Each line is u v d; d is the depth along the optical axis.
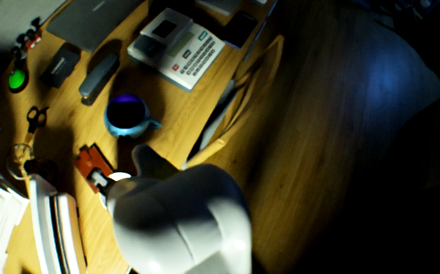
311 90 1.691
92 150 0.576
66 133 0.584
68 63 0.624
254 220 1.344
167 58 0.634
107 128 0.562
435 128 1.410
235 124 0.602
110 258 0.514
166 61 0.631
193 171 0.199
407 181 1.543
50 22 0.676
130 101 0.623
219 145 0.592
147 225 0.160
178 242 0.162
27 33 0.578
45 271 0.323
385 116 1.785
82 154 0.566
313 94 1.683
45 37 0.655
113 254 0.518
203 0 0.772
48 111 0.590
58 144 0.571
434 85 2.202
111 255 0.516
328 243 1.370
